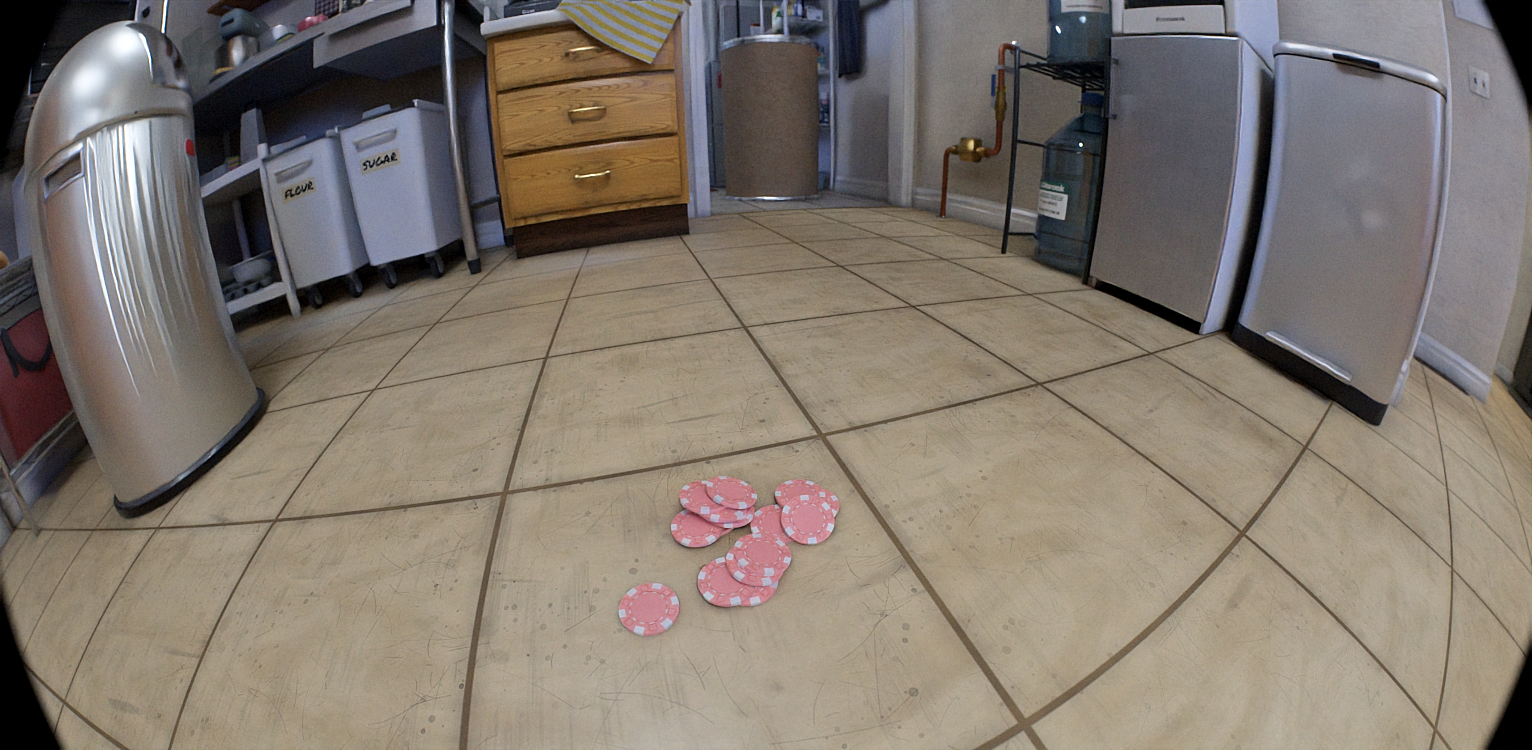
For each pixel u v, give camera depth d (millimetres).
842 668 230
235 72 539
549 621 253
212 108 614
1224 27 407
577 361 606
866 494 364
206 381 336
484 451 417
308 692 157
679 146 1279
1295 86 356
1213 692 158
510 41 961
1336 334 406
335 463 380
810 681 223
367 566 266
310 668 173
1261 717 126
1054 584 264
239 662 146
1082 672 202
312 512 307
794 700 213
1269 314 548
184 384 292
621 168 1239
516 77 1015
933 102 1818
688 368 578
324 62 699
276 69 696
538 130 1109
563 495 364
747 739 193
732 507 326
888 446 421
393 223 1036
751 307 782
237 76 551
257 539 256
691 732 195
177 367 279
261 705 130
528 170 1150
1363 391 356
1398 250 250
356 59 799
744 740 192
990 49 1394
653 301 832
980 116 1569
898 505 350
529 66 1013
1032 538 305
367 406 498
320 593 230
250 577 216
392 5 698
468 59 1287
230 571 212
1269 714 124
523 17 921
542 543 314
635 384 542
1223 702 149
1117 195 782
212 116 661
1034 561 285
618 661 232
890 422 457
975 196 1728
